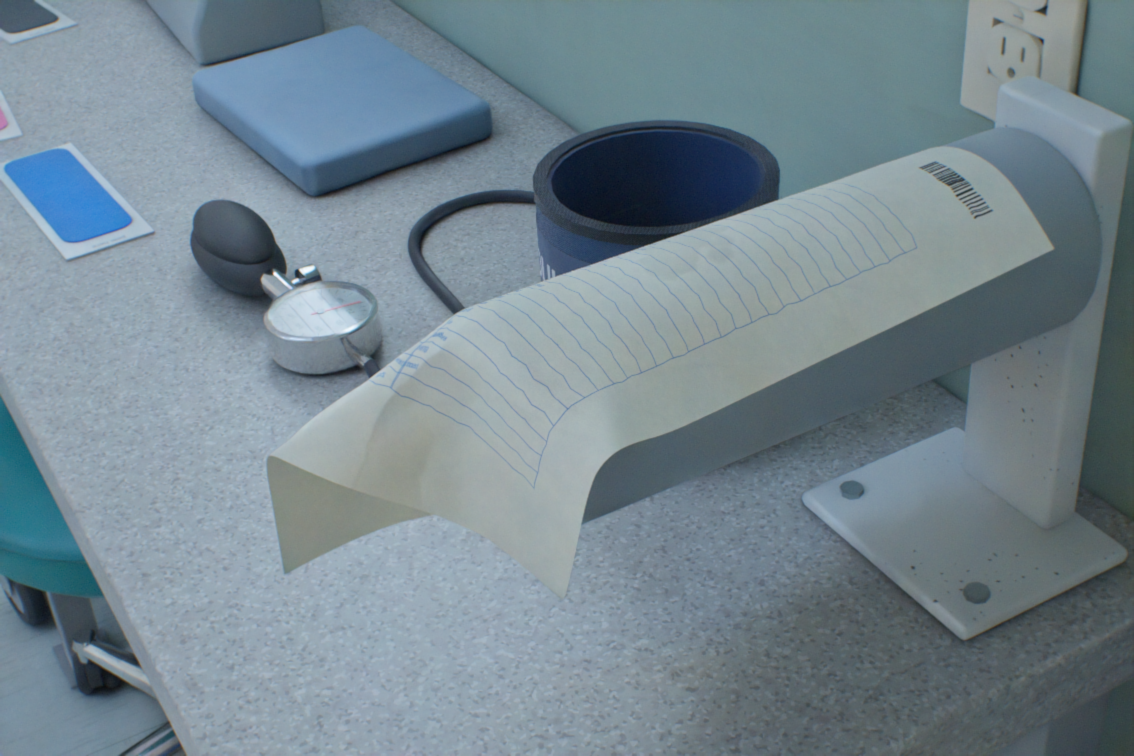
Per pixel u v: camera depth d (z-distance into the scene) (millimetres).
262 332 967
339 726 698
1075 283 660
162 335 971
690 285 593
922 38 810
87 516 830
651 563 774
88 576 1318
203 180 1138
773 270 603
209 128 1208
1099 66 711
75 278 1034
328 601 765
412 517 678
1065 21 713
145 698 1846
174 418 898
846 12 857
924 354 634
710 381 580
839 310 604
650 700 700
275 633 749
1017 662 707
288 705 710
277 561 792
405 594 766
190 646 745
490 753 681
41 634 1946
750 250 608
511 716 697
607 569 773
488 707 703
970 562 750
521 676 717
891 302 612
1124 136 656
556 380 558
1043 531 765
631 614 746
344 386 914
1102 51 707
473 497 594
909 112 838
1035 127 679
